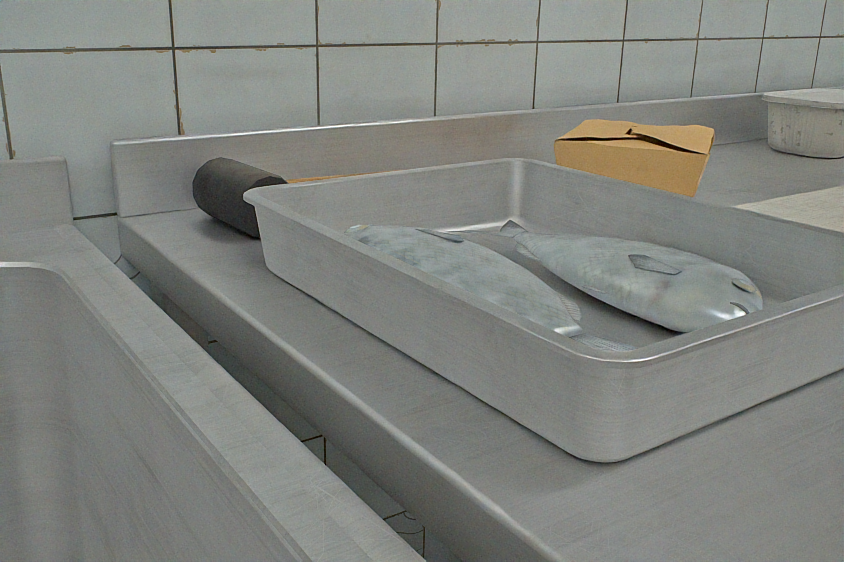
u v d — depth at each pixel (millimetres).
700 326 490
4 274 643
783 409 431
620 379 352
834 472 374
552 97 1056
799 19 1294
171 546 462
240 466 371
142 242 719
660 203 637
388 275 472
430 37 931
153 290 789
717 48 1206
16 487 688
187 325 786
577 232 710
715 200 882
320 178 781
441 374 456
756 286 526
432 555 1170
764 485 363
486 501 349
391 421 411
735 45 1226
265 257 620
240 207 689
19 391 669
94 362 566
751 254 578
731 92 1251
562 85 1060
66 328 633
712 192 919
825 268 536
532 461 378
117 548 582
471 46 966
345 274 517
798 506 348
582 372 356
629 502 349
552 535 326
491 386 416
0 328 651
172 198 791
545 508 344
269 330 520
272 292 586
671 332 518
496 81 1000
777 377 429
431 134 936
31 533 704
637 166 814
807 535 329
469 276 511
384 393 440
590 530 330
